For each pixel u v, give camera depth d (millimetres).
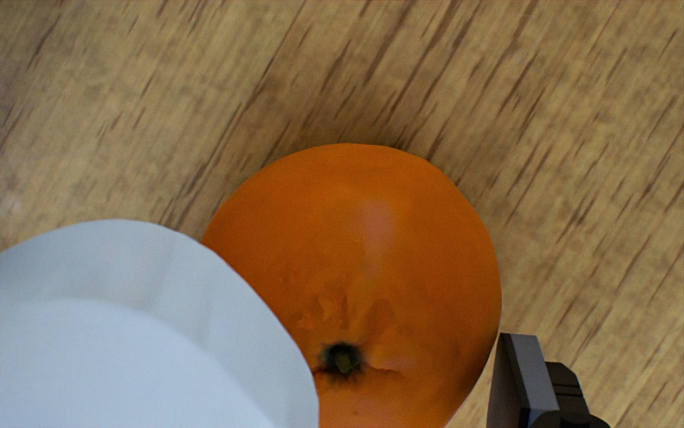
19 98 283
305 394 89
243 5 278
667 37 279
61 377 74
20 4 279
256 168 286
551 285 291
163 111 284
